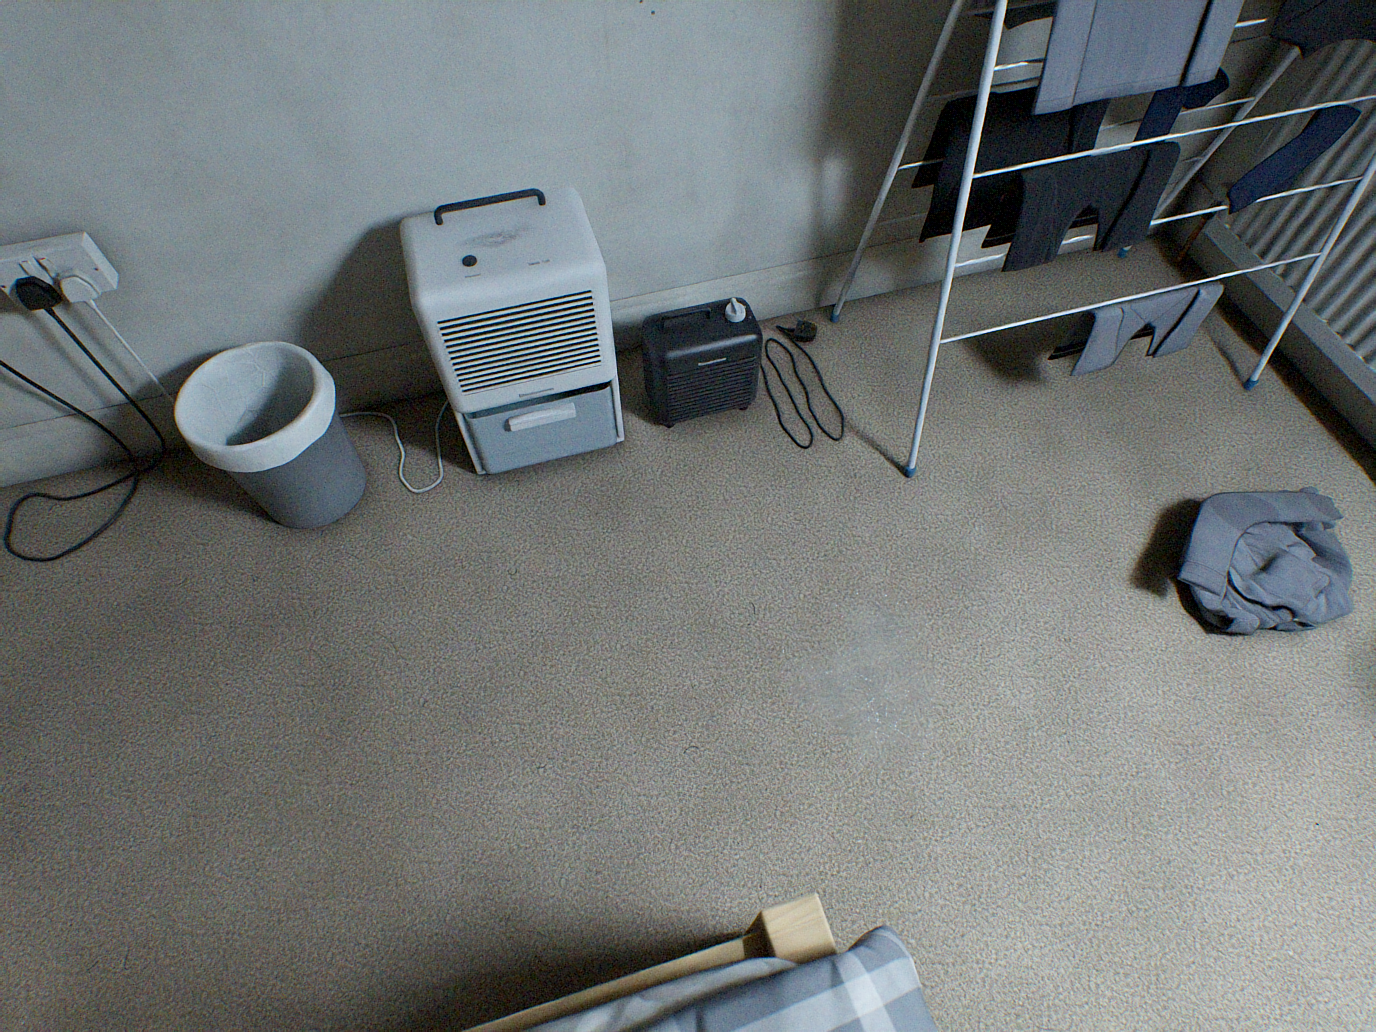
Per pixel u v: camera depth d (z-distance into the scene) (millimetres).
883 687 1331
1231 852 1190
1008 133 1328
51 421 1481
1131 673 1341
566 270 1199
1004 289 1841
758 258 1657
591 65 1232
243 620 1406
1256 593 1369
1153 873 1176
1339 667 1344
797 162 1489
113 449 1567
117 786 1254
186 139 1153
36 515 1527
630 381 1698
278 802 1239
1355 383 1504
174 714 1315
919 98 1234
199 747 1286
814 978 636
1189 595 1418
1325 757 1264
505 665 1357
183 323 1396
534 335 1273
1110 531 1490
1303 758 1264
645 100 1304
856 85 1392
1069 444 1600
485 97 1226
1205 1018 1079
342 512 1509
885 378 1697
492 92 1223
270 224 1294
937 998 1093
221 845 1206
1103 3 1001
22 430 1476
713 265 1637
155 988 1106
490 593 1431
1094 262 1888
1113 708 1309
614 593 1429
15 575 1457
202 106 1123
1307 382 1683
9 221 1175
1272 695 1319
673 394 1524
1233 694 1321
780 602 1417
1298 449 1589
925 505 1524
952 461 1580
